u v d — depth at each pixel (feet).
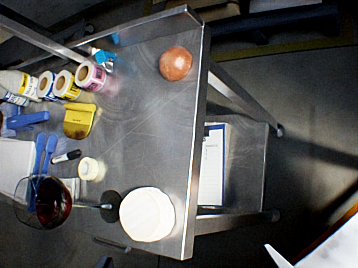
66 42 8.368
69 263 6.146
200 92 1.954
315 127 4.063
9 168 3.044
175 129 1.954
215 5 4.342
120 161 2.155
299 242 3.784
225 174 3.785
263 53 4.796
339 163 3.756
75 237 6.210
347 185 3.622
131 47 2.395
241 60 4.998
